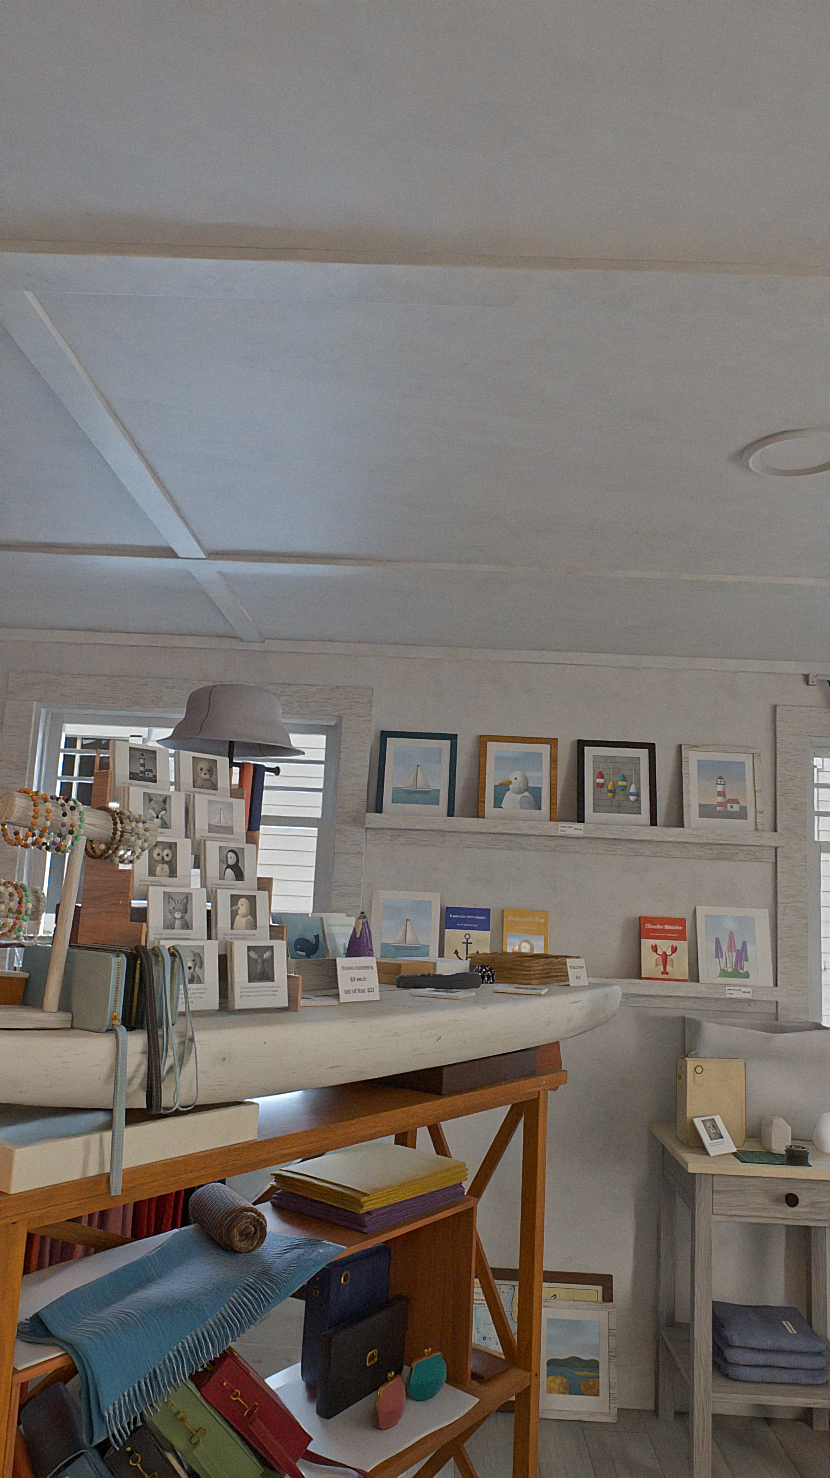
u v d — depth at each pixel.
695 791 3.232
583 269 1.286
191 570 2.610
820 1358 2.643
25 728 3.320
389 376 1.608
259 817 2.029
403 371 1.590
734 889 3.217
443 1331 2.076
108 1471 1.443
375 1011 1.691
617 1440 2.806
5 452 1.970
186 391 1.689
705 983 3.068
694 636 3.063
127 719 3.425
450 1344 2.062
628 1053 3.148
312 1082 1.557
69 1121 1.518
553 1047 2.571
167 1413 1.554
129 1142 1.321
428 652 3.331
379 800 3.224
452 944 3.170
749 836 3.130
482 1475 2.604
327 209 1.220
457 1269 2.078
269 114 1.075
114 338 1.535
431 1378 1.971
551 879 3.233
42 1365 1.289
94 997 1.317
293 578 2.682
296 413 1.748
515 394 1.645
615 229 1.231
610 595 2.695
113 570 2.690
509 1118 2.244
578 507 2.104
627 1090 3.132
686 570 2.465
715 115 1.047
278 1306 3.058
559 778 3.281
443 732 3.310
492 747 3.283
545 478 1.967
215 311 1.449
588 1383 2.933
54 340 1.522
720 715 3.302
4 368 1.642
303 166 1.149
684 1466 2.693
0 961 3.209
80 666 3.366
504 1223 3.081
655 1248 3.062
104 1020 1.300
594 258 1.288
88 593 2.919
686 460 1.858
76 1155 1.257
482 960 2.394
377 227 1.249
